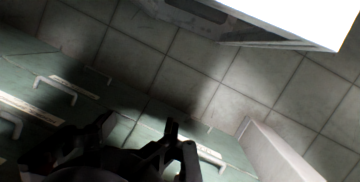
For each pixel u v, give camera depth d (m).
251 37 0.504
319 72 1.108
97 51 1.091
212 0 0.256
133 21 1.056
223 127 1.182
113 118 0.243
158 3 0.897
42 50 0.872
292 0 0.252
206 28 0.919
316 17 0.257
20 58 0.700
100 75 0.937
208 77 1.118
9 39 0.807
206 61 1.099
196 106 1.155
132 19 1.054
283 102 1.147
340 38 0.262
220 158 0.736
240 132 1.129
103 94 0.761
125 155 0.171
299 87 1.127
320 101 1.144
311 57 1.090
